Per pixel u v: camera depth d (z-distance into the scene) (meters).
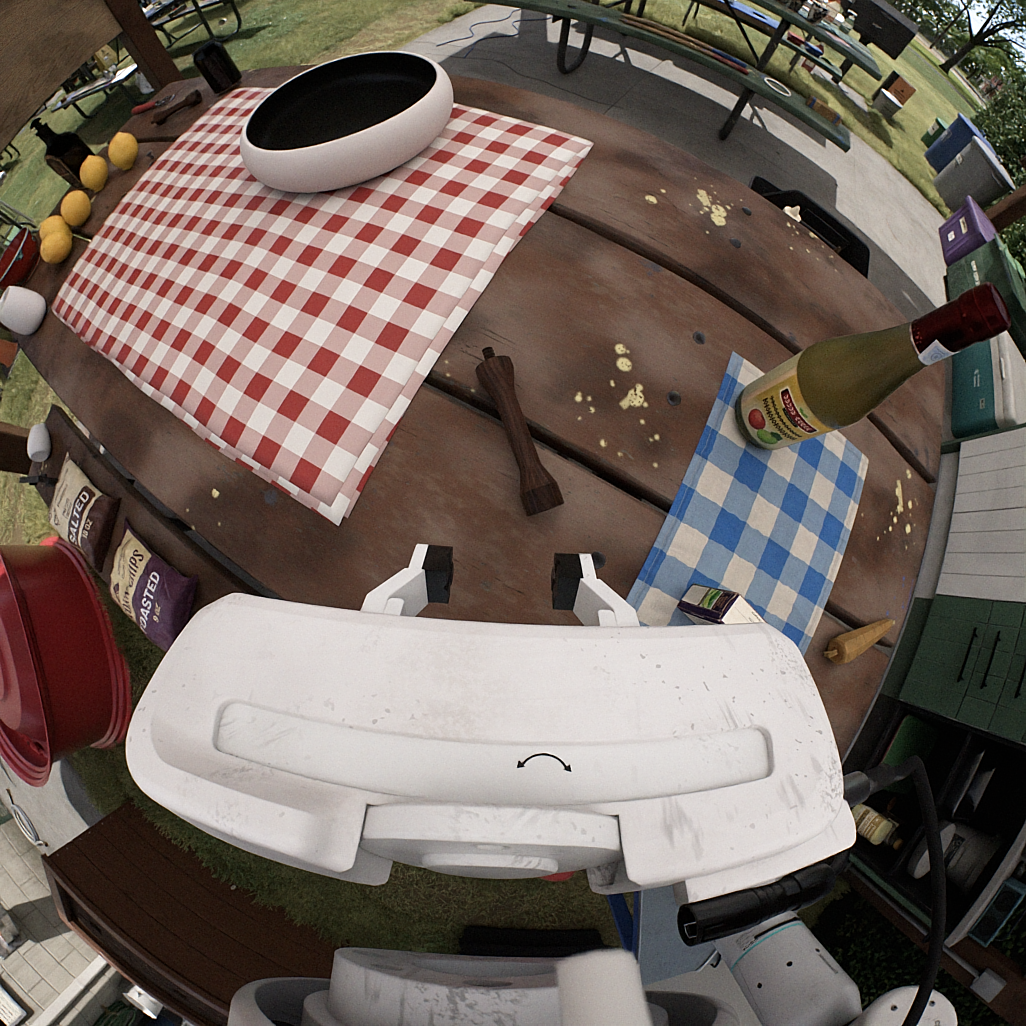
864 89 1.574
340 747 0.076
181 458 0.317
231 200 0.339
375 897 0.957
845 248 0.545
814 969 0.168
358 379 0.328
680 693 0.093
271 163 0.275
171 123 0.353
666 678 0.097
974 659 0.704
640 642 0.108
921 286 1.293
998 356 0.921
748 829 0.060
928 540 1.161
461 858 0.059
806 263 0.370
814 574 0.339
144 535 0.600
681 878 0.056
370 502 0.324
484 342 0.339
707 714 0.087
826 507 0.345
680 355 0.348
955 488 1.080
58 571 0.832
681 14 1.432
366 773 0.072
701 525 0.335
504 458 0.332
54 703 0.620
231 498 0.318
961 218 1.120
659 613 0.328
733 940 0.279
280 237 0.337
